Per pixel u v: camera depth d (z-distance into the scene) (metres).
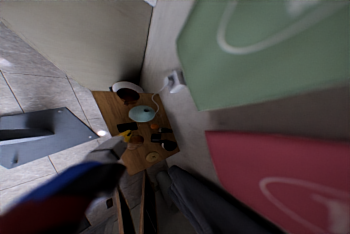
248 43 0.094
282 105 0.129
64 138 0.631
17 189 0.507
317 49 0.064
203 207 0.271
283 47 0.076
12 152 0.507
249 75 0.100
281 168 0.105
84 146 0.694
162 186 0.809
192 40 0.141
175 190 0.379
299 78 0.077
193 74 0.161
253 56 0.093
